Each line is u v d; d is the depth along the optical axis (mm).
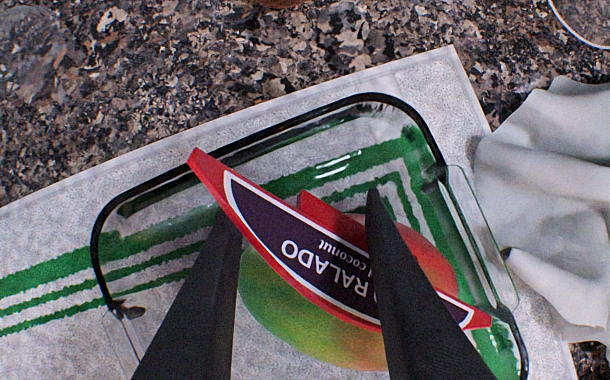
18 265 277
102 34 325
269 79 336
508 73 362
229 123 321
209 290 112
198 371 90
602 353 328
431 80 347
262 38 341
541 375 314
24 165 297
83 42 322
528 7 379
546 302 326
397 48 353
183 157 312
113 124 314
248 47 338
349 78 339
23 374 260
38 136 303
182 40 333
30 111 305
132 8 333
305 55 343
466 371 94
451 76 350
